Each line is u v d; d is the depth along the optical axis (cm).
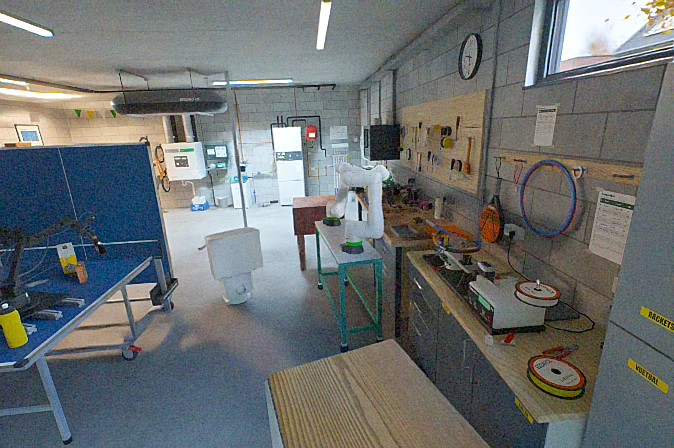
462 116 272.0
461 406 175.6
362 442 109.4
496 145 228.9
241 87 697.6
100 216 310.3
